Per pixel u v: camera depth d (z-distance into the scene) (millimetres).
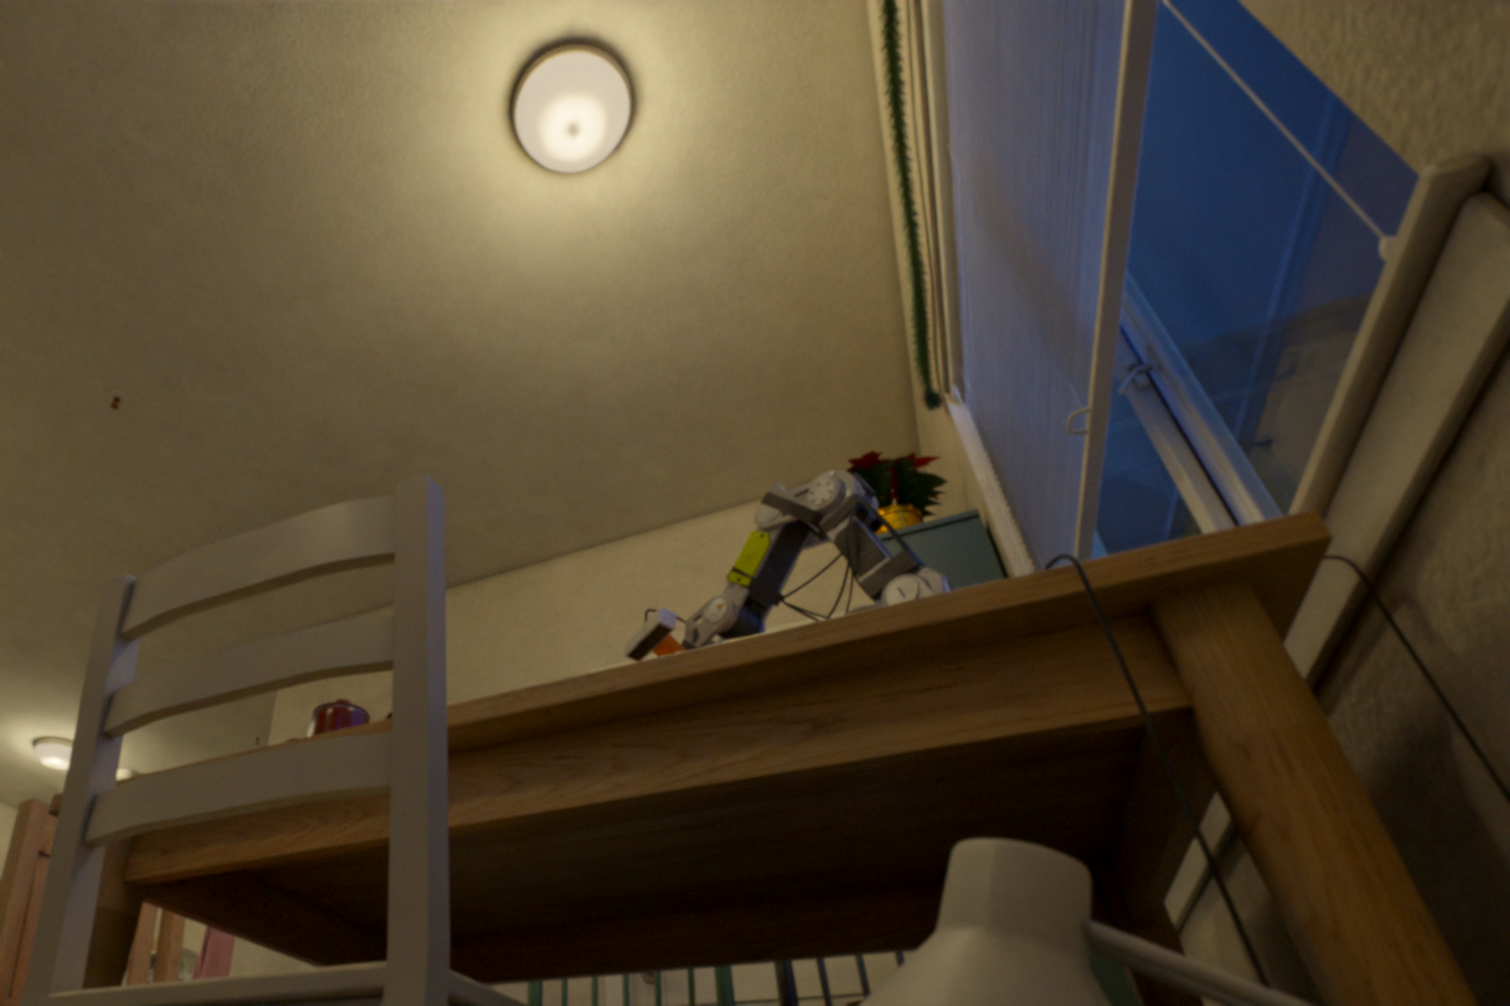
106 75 2217
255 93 2244
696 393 3027
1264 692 623
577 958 1461
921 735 734
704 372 2950
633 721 866
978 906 368
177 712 832
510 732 905
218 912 1245
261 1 2072
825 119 2263
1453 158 471
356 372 2987
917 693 753
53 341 2909
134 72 2209
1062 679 706
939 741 725
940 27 1610
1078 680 700
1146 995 1091
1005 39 1281
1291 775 593
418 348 2897
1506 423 500
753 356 2891
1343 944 541
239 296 2748
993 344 1847
